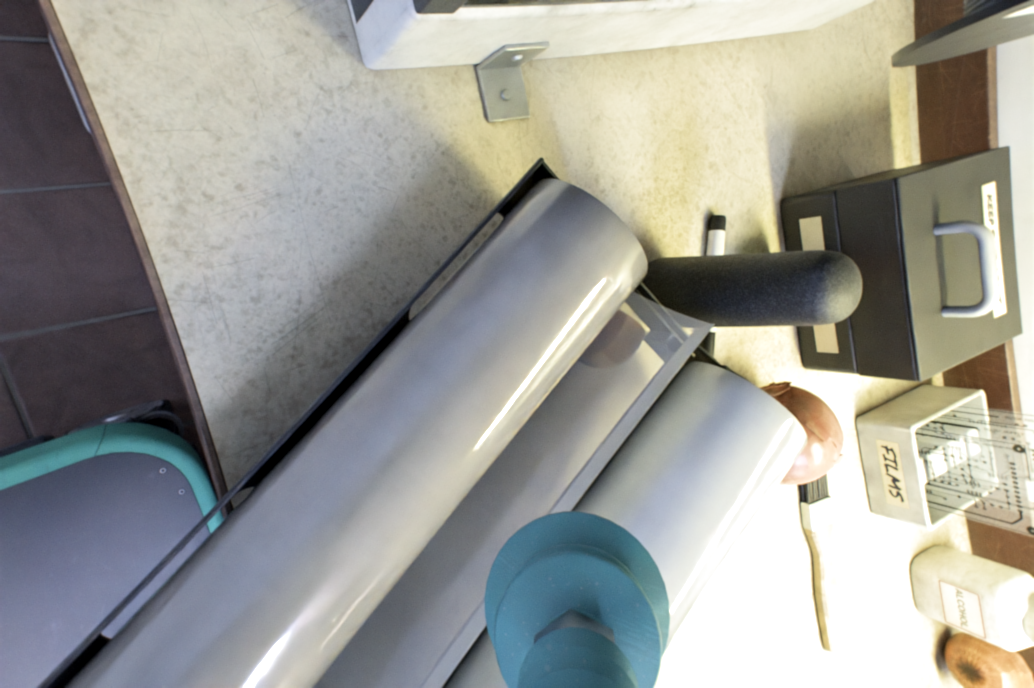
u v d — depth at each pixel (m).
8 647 0.809
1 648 0.806
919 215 0.455
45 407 1.027
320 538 0.258
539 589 0.101
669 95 0.454
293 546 0.257
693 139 0.468
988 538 0.655
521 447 0.403
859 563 0.586
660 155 0.452
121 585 0.856
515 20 0.312
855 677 0.584
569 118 0.412
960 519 0.663
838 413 0.567
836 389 0.565
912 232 0.452
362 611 0.273
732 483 0.336
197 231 0.306
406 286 0.359
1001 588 0.572
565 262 0.291
